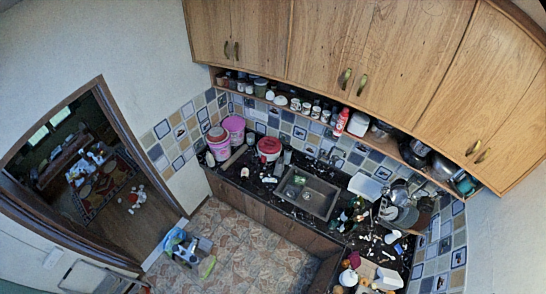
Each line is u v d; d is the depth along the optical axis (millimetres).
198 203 2477
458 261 699
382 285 1173
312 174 1961
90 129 3173
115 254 1605
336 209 1709
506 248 368
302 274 2030
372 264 1365
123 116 1048
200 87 1550
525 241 258
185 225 2417
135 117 1144
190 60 1295
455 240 818
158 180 1629
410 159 1021
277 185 1884
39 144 2411
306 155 1944
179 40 1104
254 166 2031
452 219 944
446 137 648
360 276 1293
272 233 2357
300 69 933
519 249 281
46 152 2632
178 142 1648
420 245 1228
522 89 217
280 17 755
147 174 1645
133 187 2709
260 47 955
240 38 970
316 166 1970
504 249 380
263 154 1886
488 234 538
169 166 1685
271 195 1816
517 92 246
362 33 608
